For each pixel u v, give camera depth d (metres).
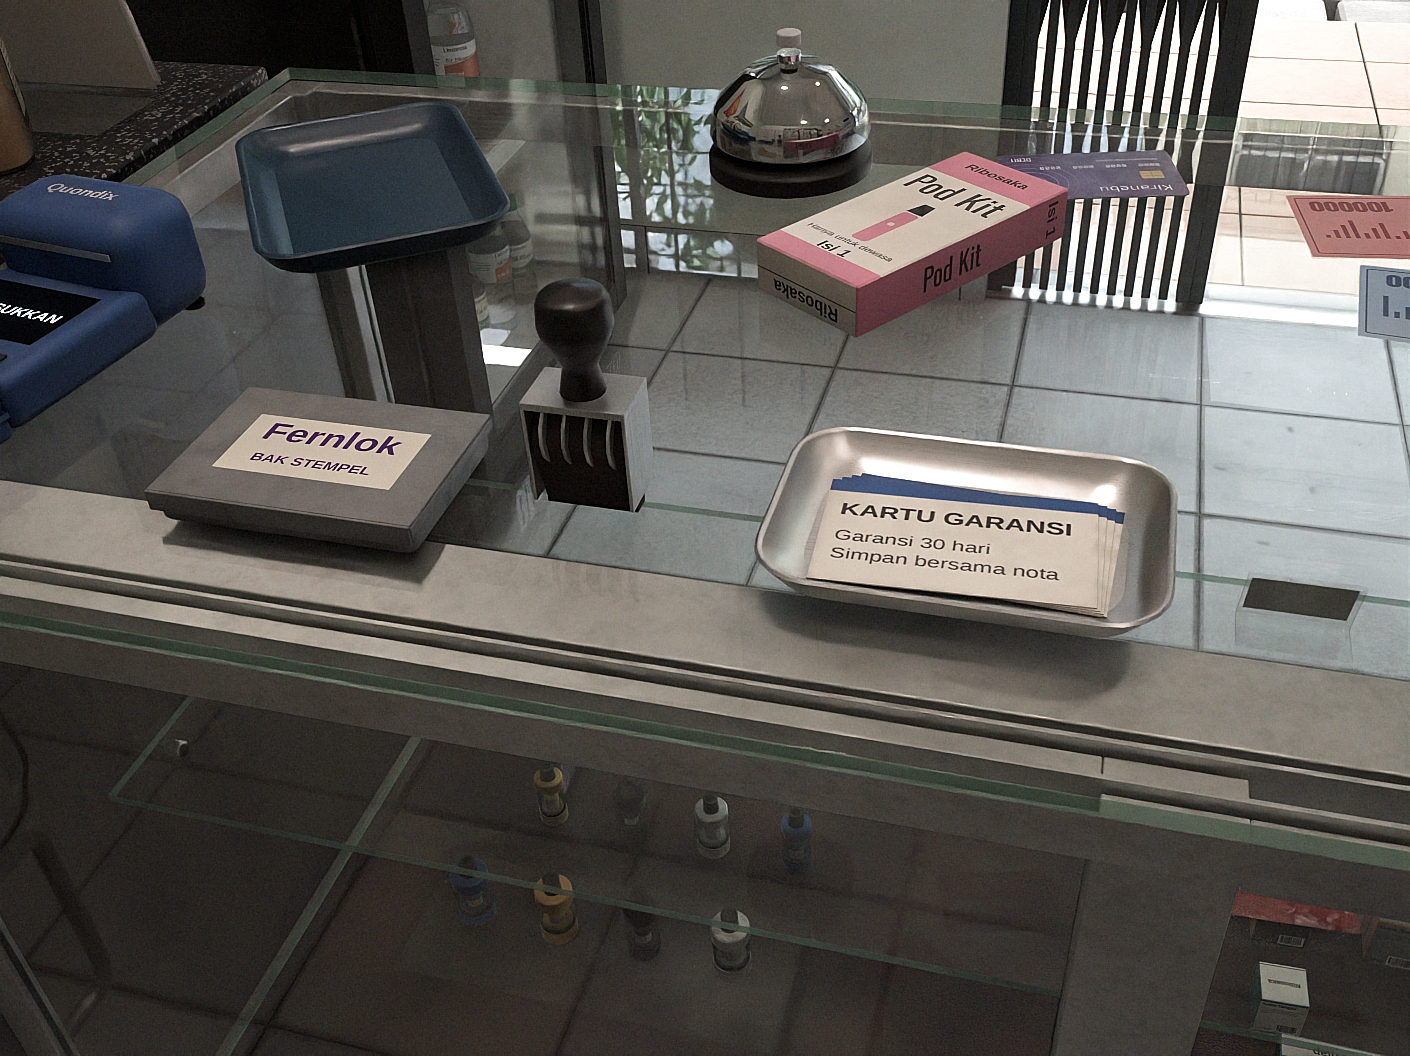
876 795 0.398
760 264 0.602
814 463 0.492
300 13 1.569
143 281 0.585
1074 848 0.389
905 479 0.486
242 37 1.608
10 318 0.570
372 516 0.468
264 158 0.743
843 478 0.487
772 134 0.671
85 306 0.575
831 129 0.673
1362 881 0.366
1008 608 0.415
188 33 1.624
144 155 0.784
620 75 2.471
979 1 2.226
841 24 2.308
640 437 0.472
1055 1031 0.474
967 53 2.280
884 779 0.393
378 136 0.763
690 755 0.410
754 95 0.676
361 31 1.574
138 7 1.622
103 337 0.571
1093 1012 0.435
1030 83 2.327
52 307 0.576
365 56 1.589
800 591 0.439
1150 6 2.203
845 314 0.571
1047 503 0.469
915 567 0.445
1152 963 0.414
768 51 2.370
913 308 0.587
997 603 0.434
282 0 1.565
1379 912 0.375
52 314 0.571
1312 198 0.656
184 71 0.883
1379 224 0.631
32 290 0.589
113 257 0.575
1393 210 0.641
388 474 0.487
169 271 0.594
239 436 0.512
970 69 2.294
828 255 0.581
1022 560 0.445
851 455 0.496
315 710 0.447
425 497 0.475
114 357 0.580
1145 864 0.385
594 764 0.425
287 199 0.706
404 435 0.507
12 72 0.758
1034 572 0.440
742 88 0.682
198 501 0.482
